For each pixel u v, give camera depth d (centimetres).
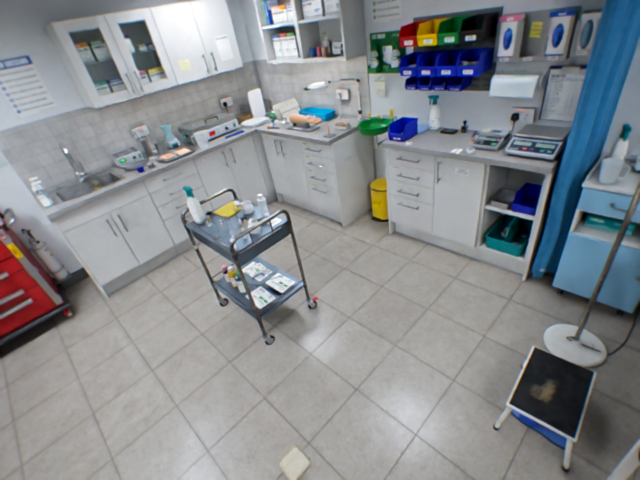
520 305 227.9
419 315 234.8
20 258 251.8
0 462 196.8
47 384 238.3
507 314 223.7
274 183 391.3
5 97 261.0
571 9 179.9
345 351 220.6
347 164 313.4
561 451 156.9
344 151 304.9
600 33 156.5
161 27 292.2
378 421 181.2
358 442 174.3
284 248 327.8
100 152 315.6
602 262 196.6
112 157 319.3
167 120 347.6
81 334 274.8
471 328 219.4
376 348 218.6
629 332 198.8
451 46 235.0
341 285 272.3
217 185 347.7
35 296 266.9
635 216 174.4
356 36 271.5
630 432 158.6
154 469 179.7
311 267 297.3
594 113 171.8
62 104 286.3
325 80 331.4
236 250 192.4
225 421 195.0
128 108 320.1
